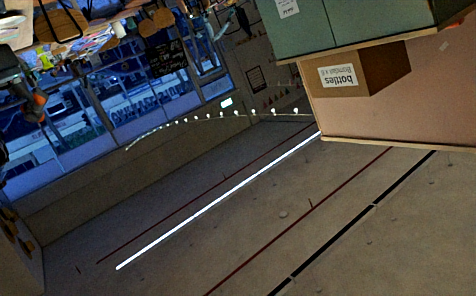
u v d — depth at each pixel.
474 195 3.722
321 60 1.759
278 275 3.751
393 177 4.626
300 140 7.147
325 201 4.714
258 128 9.109
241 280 3.905
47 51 3.261
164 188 7.644
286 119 8.885
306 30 1.642
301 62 1.898
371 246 3.617
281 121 8.892
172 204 6.648
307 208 4.723
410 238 3.510
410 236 3.535
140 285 4.579
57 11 2.642
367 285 3.183
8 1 0.995
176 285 4.281
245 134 9.062
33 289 5.298
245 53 9.270
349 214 4.253
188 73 8.551
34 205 6.942
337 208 4.461
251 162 6.776
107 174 7.743
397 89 1.938
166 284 4.379
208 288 3.998
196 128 8.763
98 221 7.343
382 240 3.636
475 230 3.286
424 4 1.165
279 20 1.754
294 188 5.372
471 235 3.250
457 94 1.685
